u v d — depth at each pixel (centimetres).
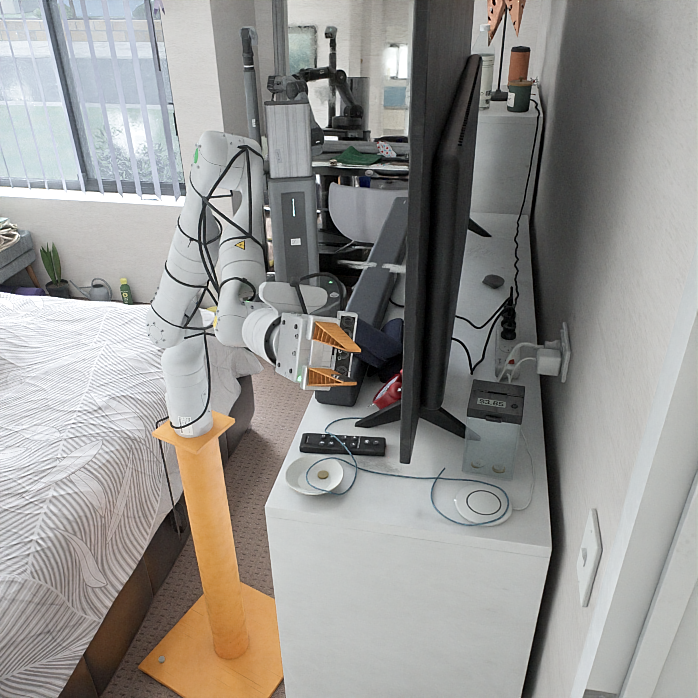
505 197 242.9
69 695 163.1
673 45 72.8
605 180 106.3
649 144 79.4
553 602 118.2
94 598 173.5
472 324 172.4
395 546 116.5
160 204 361.3
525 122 228.1
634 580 69.8
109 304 265.2
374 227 306.2
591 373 102.6
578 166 139.1
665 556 67.3
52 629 159.6
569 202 148.1
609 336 91.9
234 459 273.9
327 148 374.7
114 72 338.1
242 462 272.2
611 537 79.8
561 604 109.9
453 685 133.9
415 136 88.2
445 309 117.3
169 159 346.8
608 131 107.7
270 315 86.0
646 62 85.1
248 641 199.5
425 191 97.0
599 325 99.9
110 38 325.6
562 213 159.2
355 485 122.5
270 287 83.0
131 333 243.7
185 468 157.2
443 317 118.0
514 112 233.1
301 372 78.0
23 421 199.2
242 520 244.6
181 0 304.2
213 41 310.7
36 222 383.9
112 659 182.8
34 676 153.1
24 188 390.0
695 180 60.7
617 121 100.9
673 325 63.2
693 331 54.3
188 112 330.9
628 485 74.2
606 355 92.7
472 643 125.8
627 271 84.7
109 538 182.6
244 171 110.0
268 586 219.1
